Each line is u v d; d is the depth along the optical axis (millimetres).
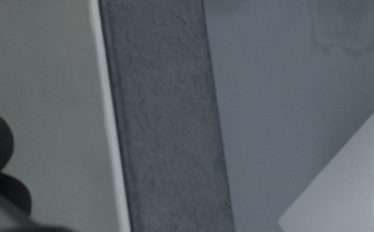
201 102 646
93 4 575
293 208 447
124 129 597
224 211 654
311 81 527
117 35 599
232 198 648
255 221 619
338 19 493
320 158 530
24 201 90
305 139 543
